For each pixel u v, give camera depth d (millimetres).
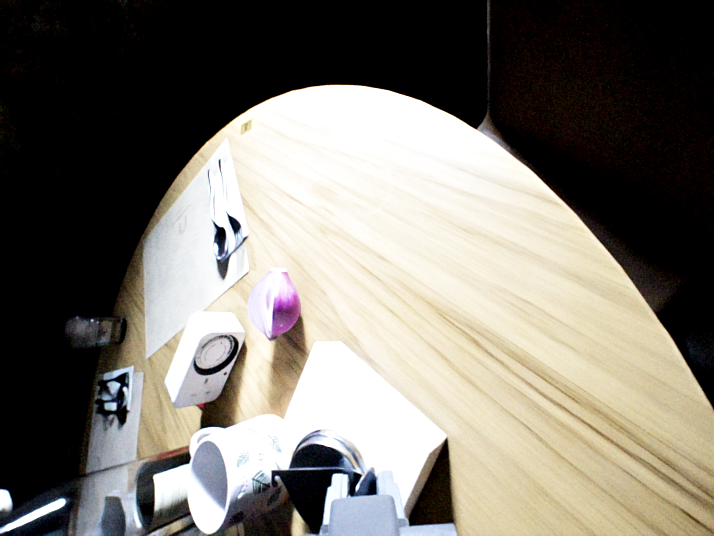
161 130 1217
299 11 1001
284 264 459
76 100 1026
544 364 257
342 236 403
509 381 270
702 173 359
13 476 834
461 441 285
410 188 356
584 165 500
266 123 541
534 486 249
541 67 452
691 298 700
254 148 550
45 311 917
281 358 433
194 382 447
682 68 320
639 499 214
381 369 342
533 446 253
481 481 271
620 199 478
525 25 427
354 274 383
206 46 957
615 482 223
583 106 440
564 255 261
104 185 1225
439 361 307
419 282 332
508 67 494
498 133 604
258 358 460
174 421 564
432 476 295
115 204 1308
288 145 496
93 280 1552
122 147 1150
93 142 1121
